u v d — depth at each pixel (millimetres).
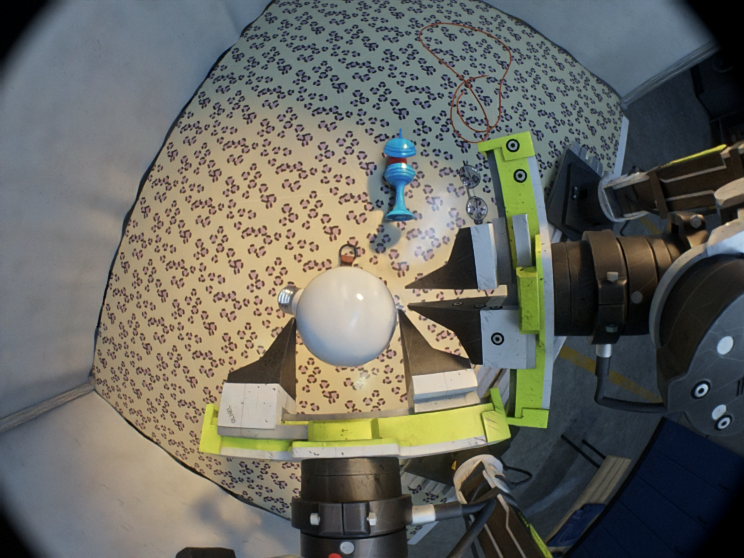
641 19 234
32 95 150
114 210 449
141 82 334
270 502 535
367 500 104
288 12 463
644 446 1480
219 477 530
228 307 506
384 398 519
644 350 1418
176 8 278
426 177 494
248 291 504
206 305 505
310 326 183
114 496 323
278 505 536
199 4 312
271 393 147
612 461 997
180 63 384
